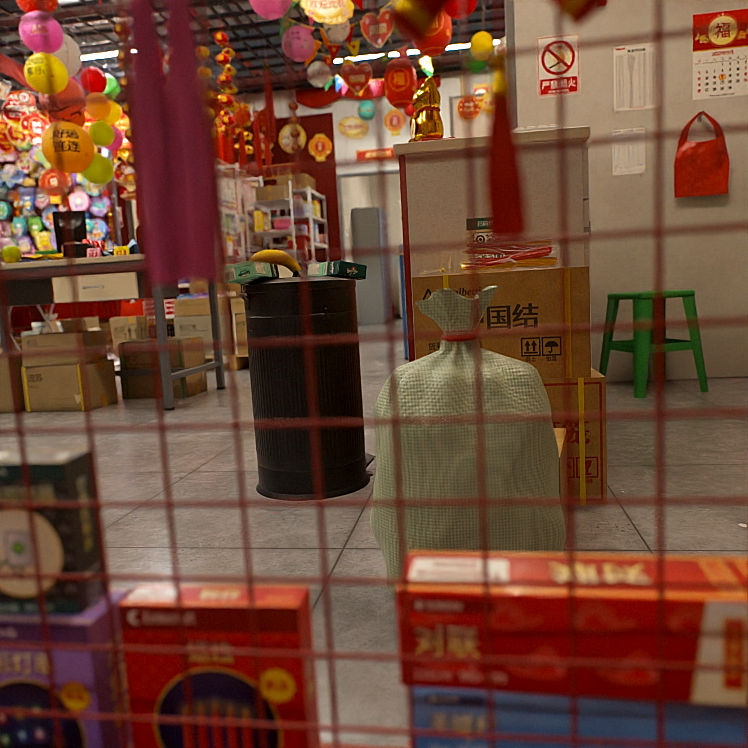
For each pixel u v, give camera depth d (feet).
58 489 1.608
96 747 1.639
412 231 6.053
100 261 10.342
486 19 23.109
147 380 12.061
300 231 1.273
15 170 26.513
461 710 1.473
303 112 29.436
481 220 5.945
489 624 1.319
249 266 5.357
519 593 1.416
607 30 10.285
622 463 6.115
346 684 2.915
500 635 1.434
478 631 1.442
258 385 5.638
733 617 1.336
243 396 11.696
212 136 1.276
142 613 1.616
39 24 16.690
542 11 10.393
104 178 20.809
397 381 3.513
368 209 33.219
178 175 1.083
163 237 1.106
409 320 6.165
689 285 10.586
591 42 1.139
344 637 3.313
